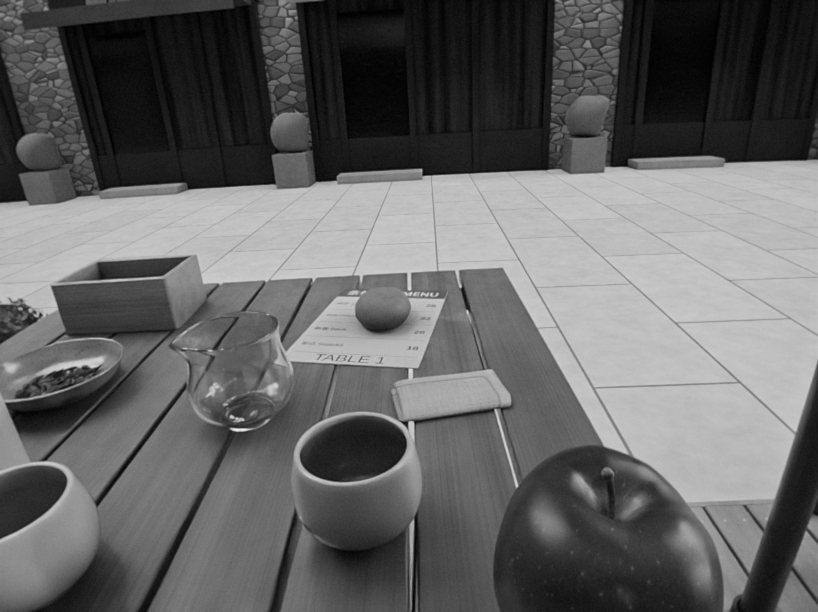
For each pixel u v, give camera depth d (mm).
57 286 523
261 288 666
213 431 366
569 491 170
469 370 427
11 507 257
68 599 240
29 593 213
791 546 550
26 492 259
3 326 866
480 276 649
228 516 287
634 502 174
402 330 507
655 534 152
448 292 602
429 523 275
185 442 355
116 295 527
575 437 336
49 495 264
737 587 994
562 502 163
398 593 236
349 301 590
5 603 209
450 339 484
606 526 155
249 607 233
